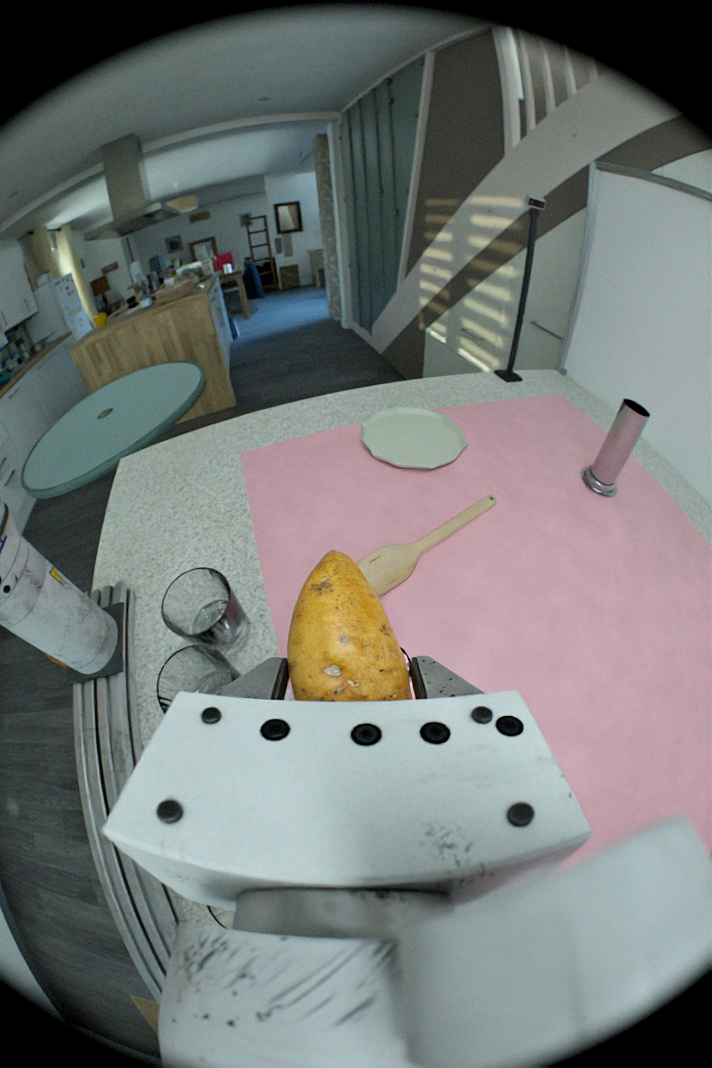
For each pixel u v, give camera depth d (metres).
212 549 0.498
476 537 0.482
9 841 0.565
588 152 0.284
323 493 0.551
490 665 0.370
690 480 0.541
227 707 0.088
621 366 0.628
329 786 0.064
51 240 1.878
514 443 0.616
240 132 1.176
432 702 0.090
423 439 0.615
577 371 0.789
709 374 0.380
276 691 0.127
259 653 0.398
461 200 0.968
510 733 0.075
